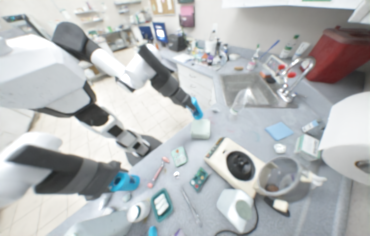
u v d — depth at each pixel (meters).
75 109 0.461
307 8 0.690
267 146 0.490
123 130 0.845
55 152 0.187
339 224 0.251
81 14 4.119
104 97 2.502
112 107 2.207
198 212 0.360
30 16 3.276
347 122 0.267
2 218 1.085
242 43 1.126
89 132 1.796
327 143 0.268
